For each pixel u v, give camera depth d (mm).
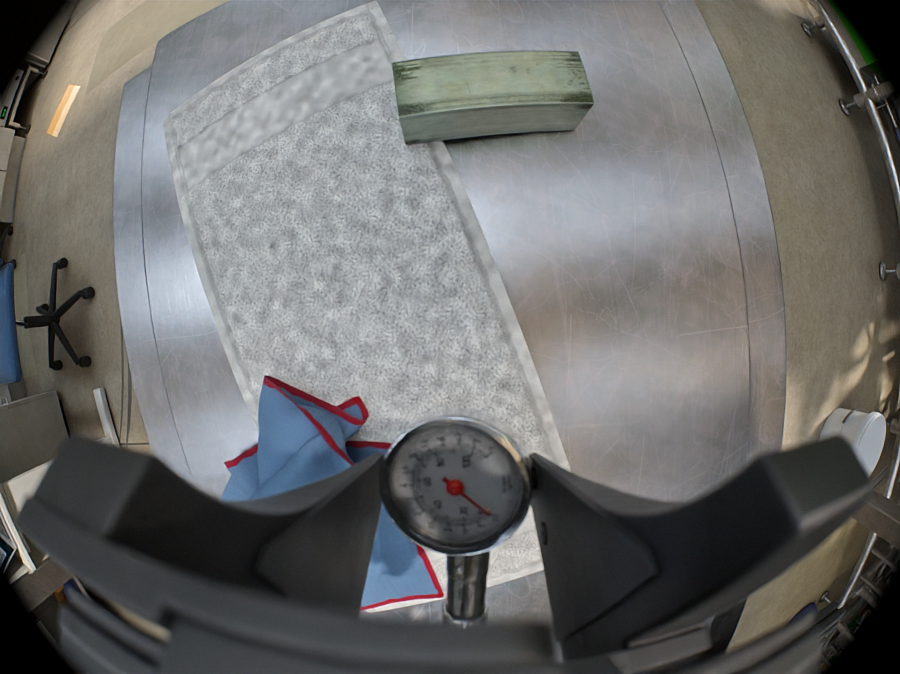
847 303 1007
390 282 203
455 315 203
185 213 202
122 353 1120
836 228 979
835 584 1159
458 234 199
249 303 206
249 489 214
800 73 906
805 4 815
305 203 200
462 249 200
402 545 216
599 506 70
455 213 198
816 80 900
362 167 197
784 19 866
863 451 916
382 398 209
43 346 1144
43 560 546
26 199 1074
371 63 190
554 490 100
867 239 969
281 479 193
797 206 984
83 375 1142
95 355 1129
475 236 199
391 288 203
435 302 203
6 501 483
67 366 1144
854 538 1120
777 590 1153
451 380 207
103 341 1121
